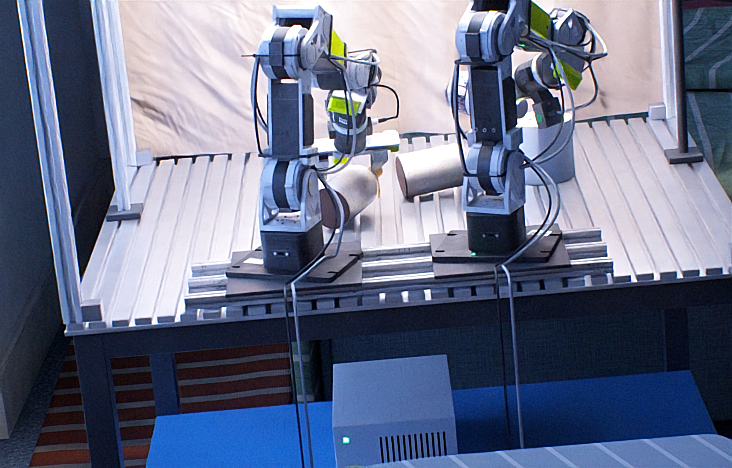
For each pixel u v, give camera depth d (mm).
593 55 3181
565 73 3281
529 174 3596
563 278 3167
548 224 3301
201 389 4815
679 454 2097
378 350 4245
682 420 3833
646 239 3270
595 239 3276
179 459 3868
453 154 3571
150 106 3972
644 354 4238
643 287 3138
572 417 3891
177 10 3909
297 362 4214
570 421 3874
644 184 3550
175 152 4000
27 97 5243
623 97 3987
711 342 4227
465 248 3195
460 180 3580
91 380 3173
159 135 3991
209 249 3426
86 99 6098
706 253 3182
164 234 3523
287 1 3905
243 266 3209
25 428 4700
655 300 3144
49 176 3065
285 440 3909
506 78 3123
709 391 4260
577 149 3792
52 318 5252
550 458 2115
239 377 4862
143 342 3155
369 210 3549
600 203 3470
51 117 3037
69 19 5923
